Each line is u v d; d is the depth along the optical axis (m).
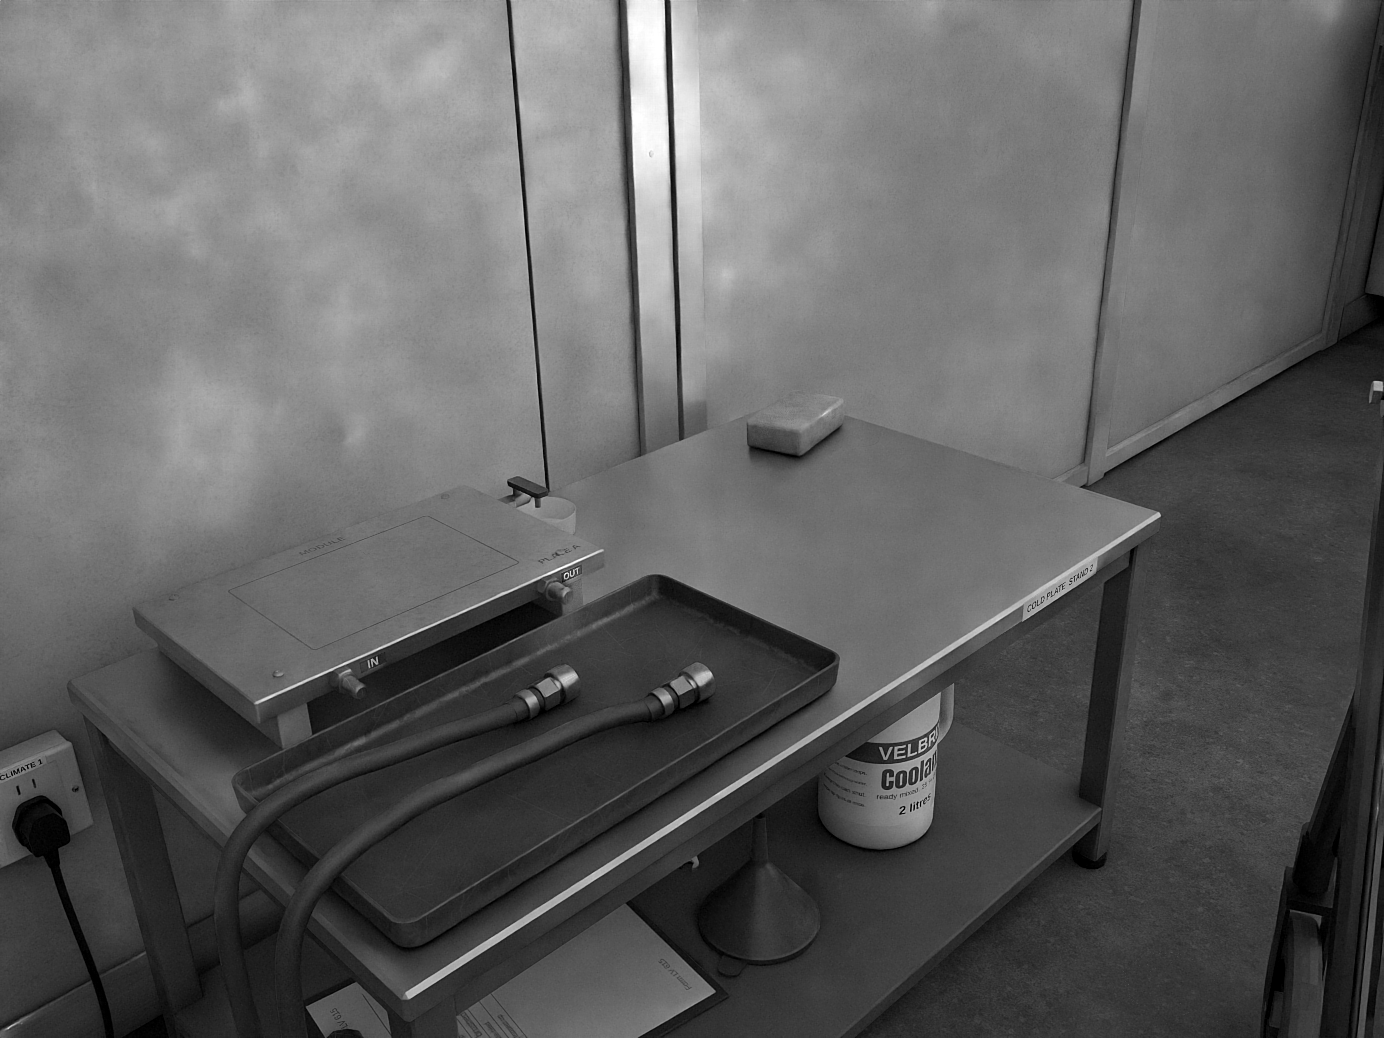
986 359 2.011
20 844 1.106
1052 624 1.921
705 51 1.431
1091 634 1.893
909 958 1.219
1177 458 2.450
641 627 1.100
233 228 1.118
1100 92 2.017
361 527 1.170
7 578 1.070
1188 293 2.430
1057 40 1.895
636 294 1.455
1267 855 1.461
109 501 1.111
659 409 1.527
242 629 1.013
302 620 1.023
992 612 1.115
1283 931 1.121
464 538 1.145
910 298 1.827
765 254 1.593
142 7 1.015
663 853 0.875
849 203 1.676
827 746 0.979
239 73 1.083
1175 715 1.707
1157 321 2.375
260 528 1.219
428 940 0.777
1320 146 2.656
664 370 1.514
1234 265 2.535
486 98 1.255
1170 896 1.406
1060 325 2.137
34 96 0.981
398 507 1.322
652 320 1.478
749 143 1.519
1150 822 1.516
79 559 1.108
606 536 1.264
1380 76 2.739
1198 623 1.913
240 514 1.201
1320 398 2.707
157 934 1.145
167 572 1.167
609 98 1.358
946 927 1.254
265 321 1.163
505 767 0.876
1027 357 2.094
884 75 1.651
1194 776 1.591
